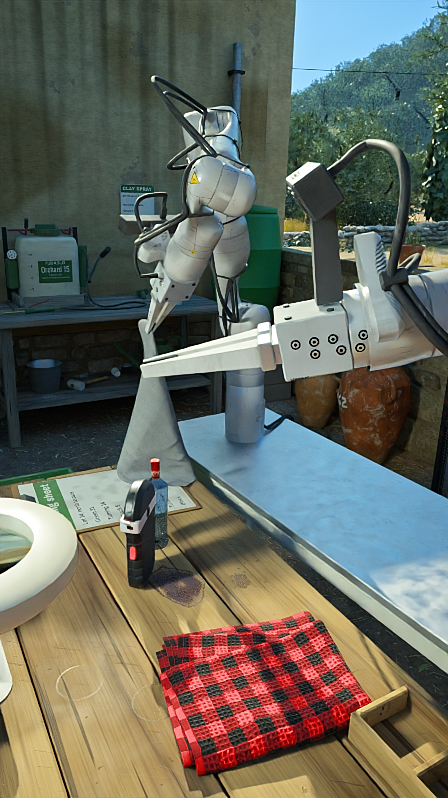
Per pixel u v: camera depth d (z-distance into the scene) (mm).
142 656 772
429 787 601
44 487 1191
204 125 1063
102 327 4186
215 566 963
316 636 773
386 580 945
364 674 753
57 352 4083
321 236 470
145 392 1192
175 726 655
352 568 974
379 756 617
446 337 423
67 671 744
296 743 640
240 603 877
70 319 3389
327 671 725
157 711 690
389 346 475
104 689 719
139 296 4109
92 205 3916
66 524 426
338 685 701
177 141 4065
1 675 670
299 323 478
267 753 631
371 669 761
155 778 611
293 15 4204
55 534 411
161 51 3847
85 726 668
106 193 3938
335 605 2218
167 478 1240
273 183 4508
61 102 3650
